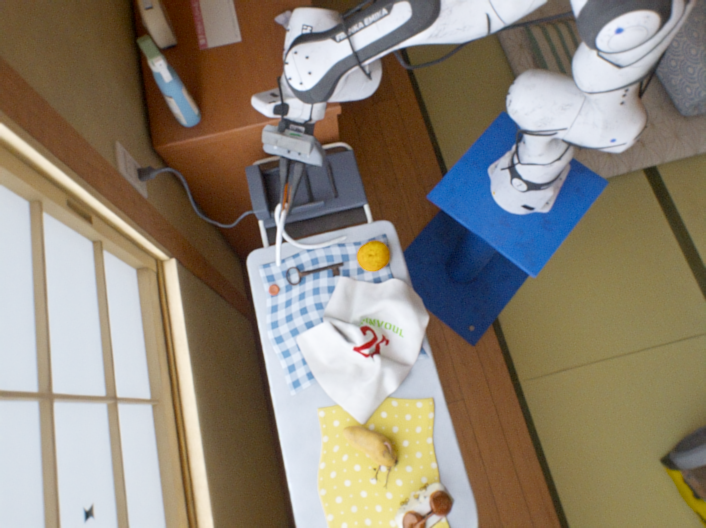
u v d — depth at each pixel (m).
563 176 1.224
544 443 1.716
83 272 0.752
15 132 0.569
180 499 0.851
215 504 0.974
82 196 0.722
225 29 1.184
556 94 0.859
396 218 1.983
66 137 0.695
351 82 0.731
